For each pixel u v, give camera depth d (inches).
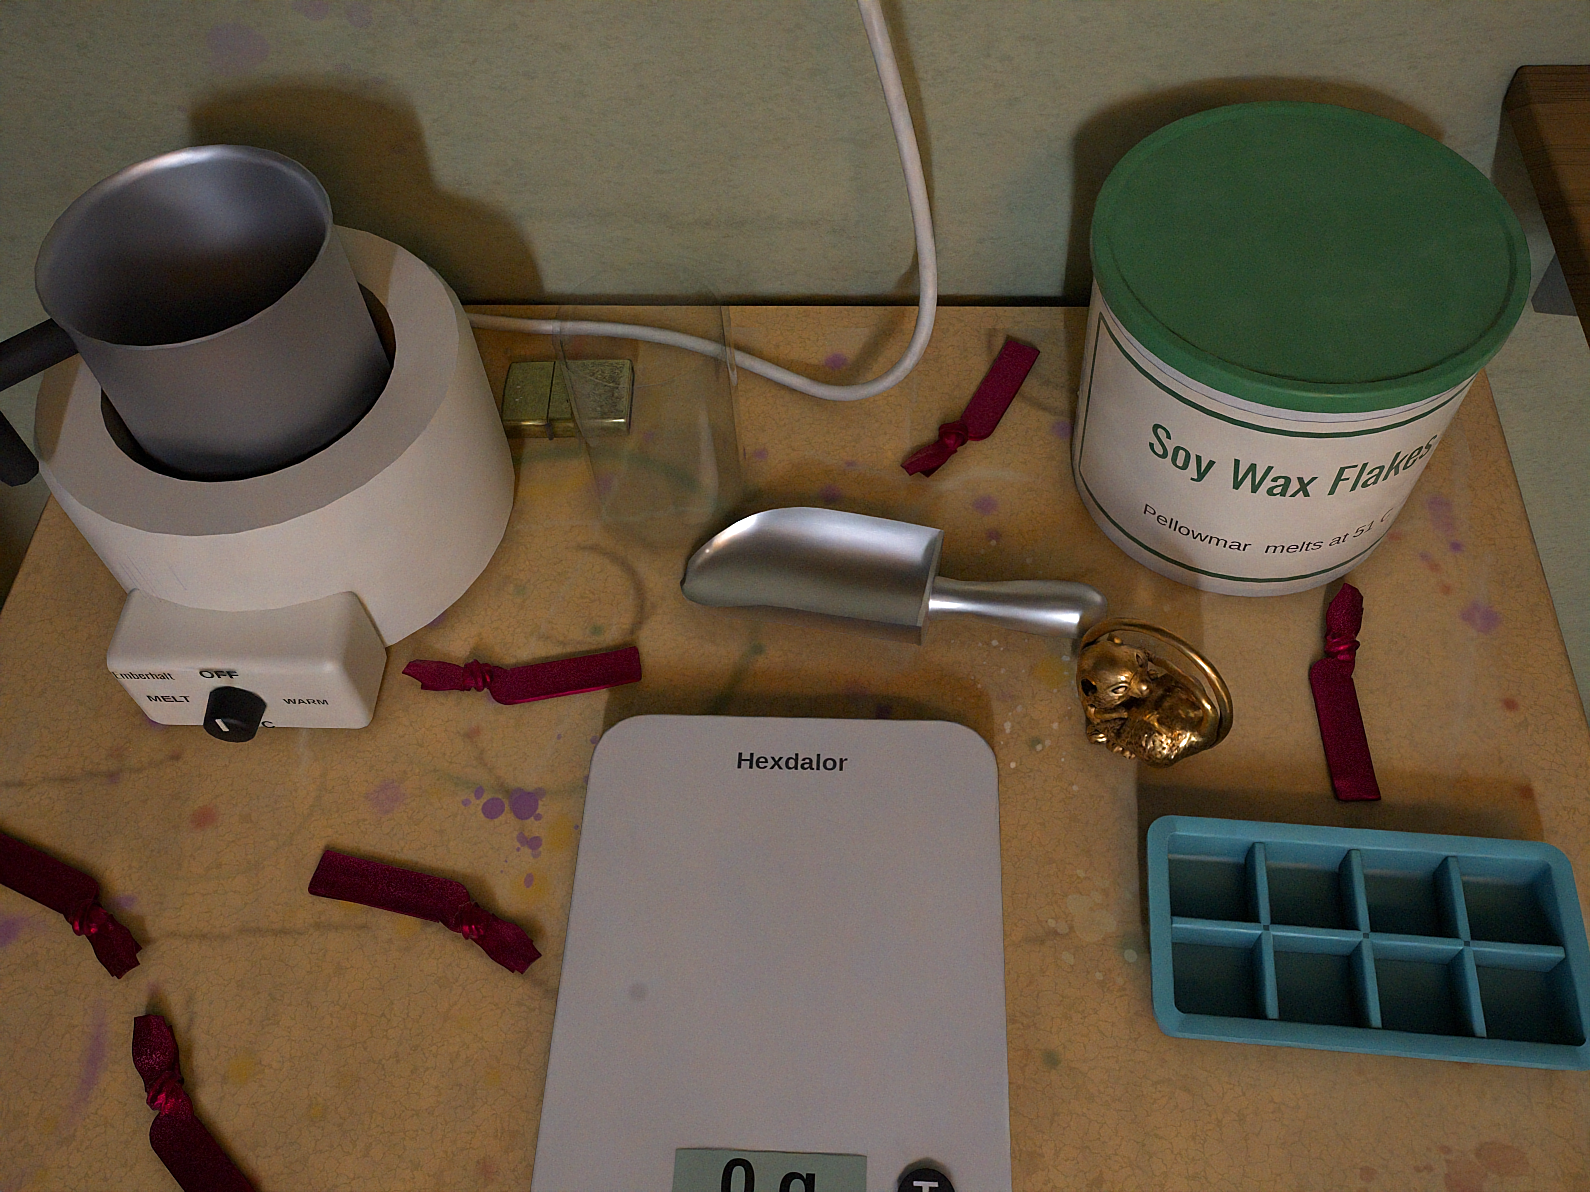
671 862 20.19
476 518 22.95
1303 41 22.60
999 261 26.68
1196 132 21.64
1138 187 21.03
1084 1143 18.55
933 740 21.07
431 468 21.24
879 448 25.06
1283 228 20.43
